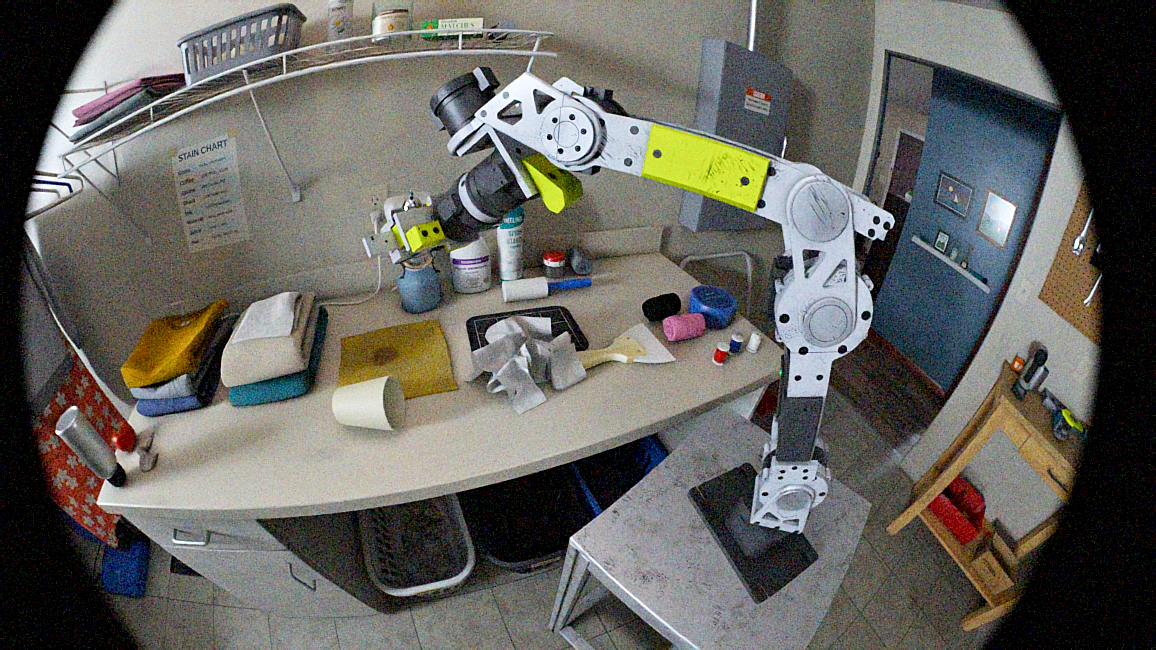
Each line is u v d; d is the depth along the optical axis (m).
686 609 0.335
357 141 0.711
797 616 0.295
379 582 0.783
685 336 0.782
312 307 0.699
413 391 0.625
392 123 0.724
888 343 2.278
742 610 0.322
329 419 0.549
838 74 1.101
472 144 0.298
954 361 1.648
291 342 0.553
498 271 0.958
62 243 0.314
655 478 0.511
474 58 0.711
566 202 0.301
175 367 0.427
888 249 2.280
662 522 0.447
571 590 0.526
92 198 0.350
